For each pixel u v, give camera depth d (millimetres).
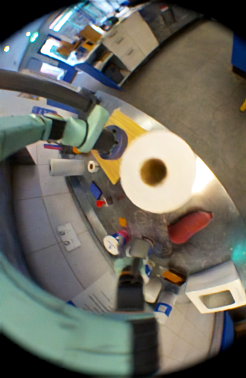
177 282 318
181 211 320
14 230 239
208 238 261
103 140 344
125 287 97
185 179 114
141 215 424
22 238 286
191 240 300
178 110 943
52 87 140
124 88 1339
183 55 595
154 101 1096
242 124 522
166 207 133
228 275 153
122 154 426
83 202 627
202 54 426
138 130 370
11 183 335
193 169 106
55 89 149
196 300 184
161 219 370
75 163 596
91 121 264
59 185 614
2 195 182
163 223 366
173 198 126
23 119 99
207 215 241
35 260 270
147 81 1072
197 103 781
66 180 681
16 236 240
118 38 458
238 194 676
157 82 990
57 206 517
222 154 748
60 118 203
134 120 388
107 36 396
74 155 742
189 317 349
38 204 440
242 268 157
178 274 316
